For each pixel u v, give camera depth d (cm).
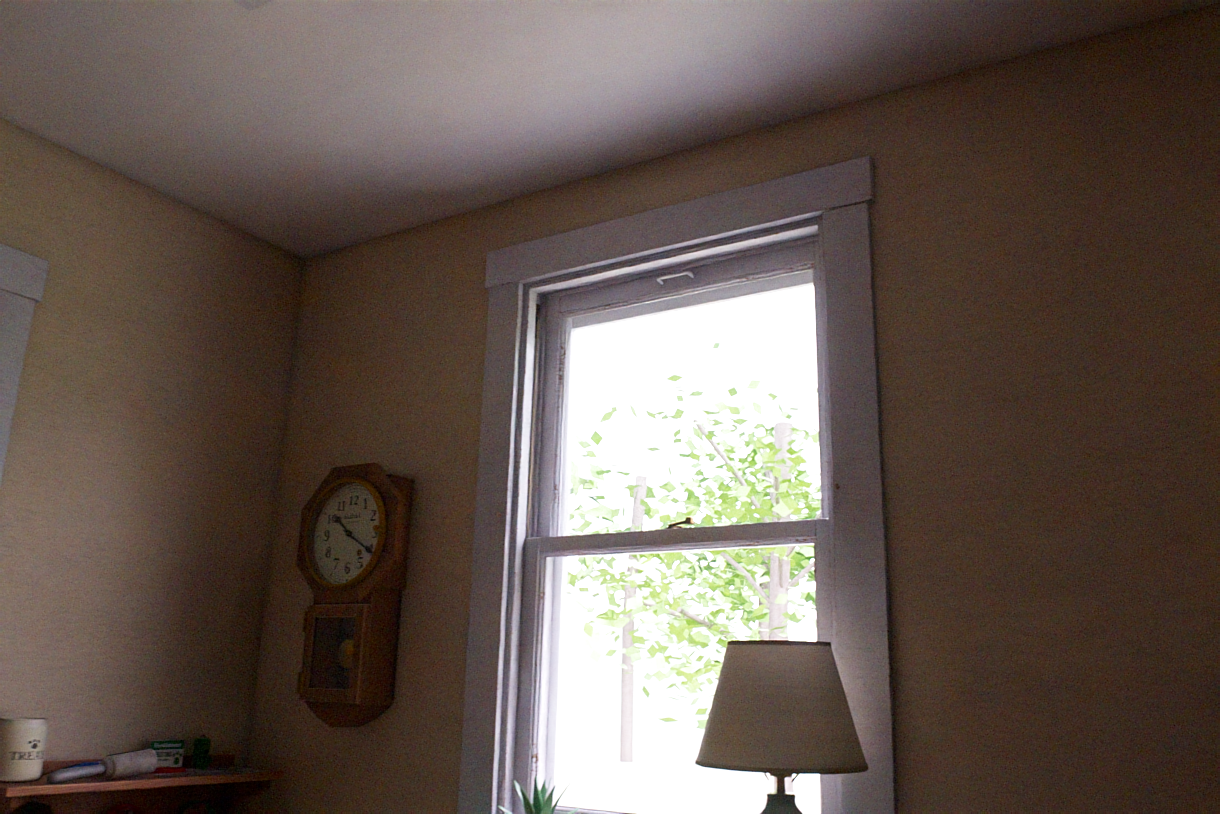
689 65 194.8
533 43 189.3
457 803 215.3
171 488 244.3
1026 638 162.9
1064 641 159.7
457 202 254.1
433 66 197.2
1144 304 165.6
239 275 270.1
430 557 236.7
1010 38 183.1
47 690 211.7
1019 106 185.9
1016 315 176.8
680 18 180.9
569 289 243.2
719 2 176.2
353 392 265.4
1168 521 155.8
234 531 258.7
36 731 196.3
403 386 255.7
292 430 275.1
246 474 264.2
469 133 221.5
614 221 228.9
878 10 176.9
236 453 262.3
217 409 258.8
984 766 161.5
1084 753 154.1
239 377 266.1
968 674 166.4
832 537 185.3
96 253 234.4
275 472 272.6
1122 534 159.0
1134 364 164.2
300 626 254.6
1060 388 169.7
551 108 211.0
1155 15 174.8
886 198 196.1
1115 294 168.5
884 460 183.4
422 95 207.2
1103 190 173.8
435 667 227.7
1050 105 182.7
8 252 213.9
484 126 218.6
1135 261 168.0
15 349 213.3
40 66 198.6
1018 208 181.3
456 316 251.7
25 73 201.0
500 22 183.3
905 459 181.3
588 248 231.0
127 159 235.5
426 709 226.2
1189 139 167.9
